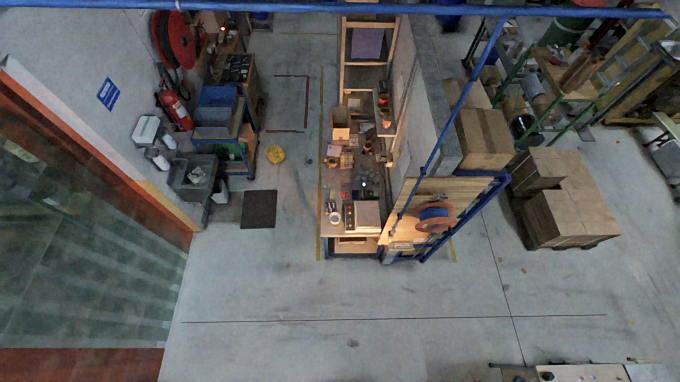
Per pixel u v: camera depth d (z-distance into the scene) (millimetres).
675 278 3361
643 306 3194
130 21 2234
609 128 4521
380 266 3332
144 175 2395
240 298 3115
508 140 1648
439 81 1748
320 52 5258
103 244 3368
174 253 3339
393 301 3145
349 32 2982
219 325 2979
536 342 2984
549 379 2094
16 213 3296
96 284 3145
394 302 3140
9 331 2897
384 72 3108
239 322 2998
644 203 3857
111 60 2039
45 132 2895
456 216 2108
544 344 2977
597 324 3088
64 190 3357
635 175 4083
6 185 2715
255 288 3171
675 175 4031
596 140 4389
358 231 2589
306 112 4505
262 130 4299
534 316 3109
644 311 3168
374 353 2893
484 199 1956
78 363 2780
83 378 2721
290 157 4067
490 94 4458
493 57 4530
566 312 3140
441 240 2698
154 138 2291
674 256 3496
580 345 2982
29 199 2720
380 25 2408
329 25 5688
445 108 1636
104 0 732
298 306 3092
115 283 3156
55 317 2972
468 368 2852
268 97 4646
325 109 4550
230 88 3255
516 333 3021
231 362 2820
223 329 2961
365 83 3079
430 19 5894
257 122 4126
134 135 2236
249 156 3787
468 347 2944
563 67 3242
